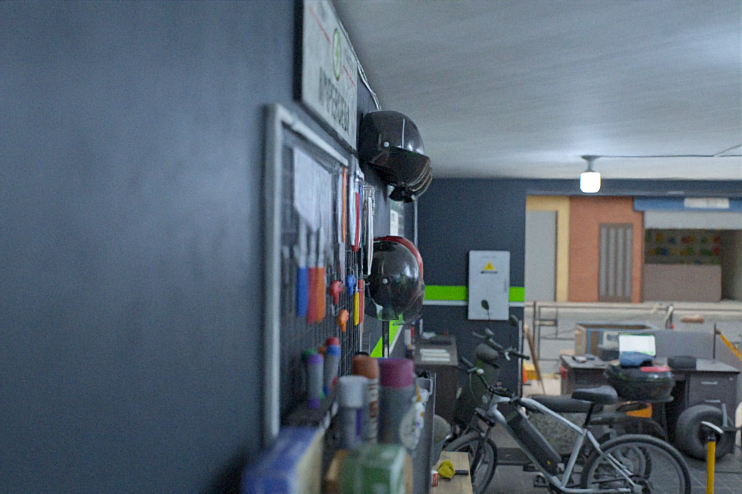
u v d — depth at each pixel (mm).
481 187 6711
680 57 2152
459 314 6751
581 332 8198
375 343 2988
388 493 923
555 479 4116
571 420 4608
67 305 512
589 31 1904
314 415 1214
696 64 2233
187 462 763
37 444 473
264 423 1101
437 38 2000
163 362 694
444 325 6767
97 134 553
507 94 2768
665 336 6385
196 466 791
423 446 1510
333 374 1362
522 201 6673
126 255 608
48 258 485
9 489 441
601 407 4617
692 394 5689
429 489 1219
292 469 843
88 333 543
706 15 1741
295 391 1264
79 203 527
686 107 2964
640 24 1830
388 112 2320
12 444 445
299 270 1131
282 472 832
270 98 1111
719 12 1715
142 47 633
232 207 918
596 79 2478
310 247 1224
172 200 712
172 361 717
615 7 1700
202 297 807
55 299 495
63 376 507
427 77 2494
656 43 2005
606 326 8578
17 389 450
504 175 6354
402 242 2598
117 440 594
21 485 454
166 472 703
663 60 2194
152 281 665
